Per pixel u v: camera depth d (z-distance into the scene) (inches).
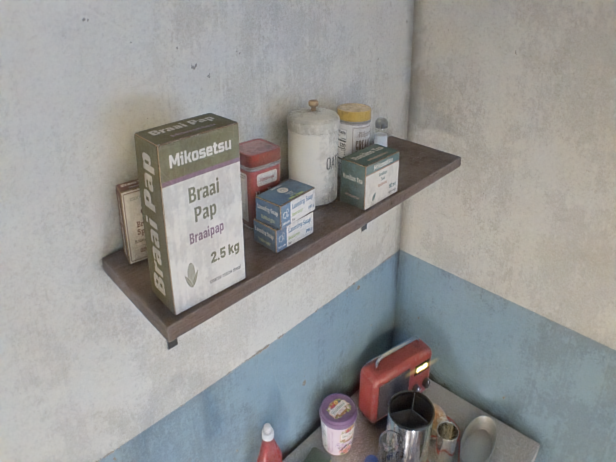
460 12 47.99
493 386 55.95
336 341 55.12
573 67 40.87
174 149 22.67
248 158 31.91
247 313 42.45
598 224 42.51
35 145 24.99
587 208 43.03
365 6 45.32
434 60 51.74
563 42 40.97
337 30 43.04
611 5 36.70
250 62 36.23
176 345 36.86
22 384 27.03
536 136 45.35
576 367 47.27
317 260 48.69
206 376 40.19
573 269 45.46
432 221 57.19
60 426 29.84
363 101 48.58
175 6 30.09
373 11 46.47
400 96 53.80
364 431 55.16
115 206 30.16
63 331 28.87
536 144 45.55
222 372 41.63
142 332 34.02
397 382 55.14
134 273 28.55
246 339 43.12
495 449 51.95
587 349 45.92
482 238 52.71
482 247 52.97
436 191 55.78
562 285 46.73
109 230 30.18
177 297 24.86
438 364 61.60
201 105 33.71
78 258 28.78
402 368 55.33
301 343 49.86
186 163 23.39
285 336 47.48
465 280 55.66
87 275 29.54
